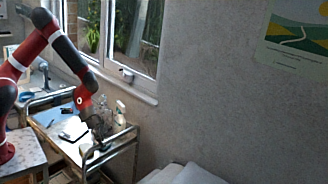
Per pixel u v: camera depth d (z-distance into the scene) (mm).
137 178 1850
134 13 1582
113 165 2023
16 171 1261
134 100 1686
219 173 1359
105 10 1754
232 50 1162
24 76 2165
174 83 1430
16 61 1363
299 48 980
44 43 1415
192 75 1337
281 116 1081
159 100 1535
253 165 1217
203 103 1330
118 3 1657
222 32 1175
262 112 1132
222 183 1204
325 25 910
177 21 1326
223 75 1219
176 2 1305
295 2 956
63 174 1983
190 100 1381
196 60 1301
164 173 1382
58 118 1700
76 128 1599
